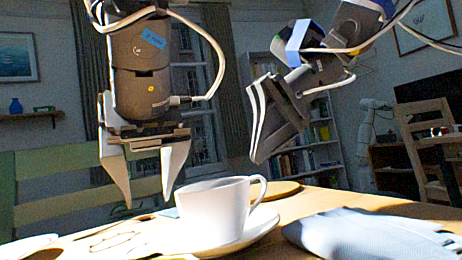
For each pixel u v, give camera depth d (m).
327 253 0.270
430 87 2.429
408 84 2.598
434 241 0.275
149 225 0.554
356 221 0.343
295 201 0.538
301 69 0.475
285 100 0.464
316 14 3.898
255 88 0.478
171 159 0.326
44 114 2.681
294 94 0.443
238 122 3.304
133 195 0.885
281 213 0.472
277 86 0.468
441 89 2.354
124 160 0.303
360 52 0.490
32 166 0.815
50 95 2.836
